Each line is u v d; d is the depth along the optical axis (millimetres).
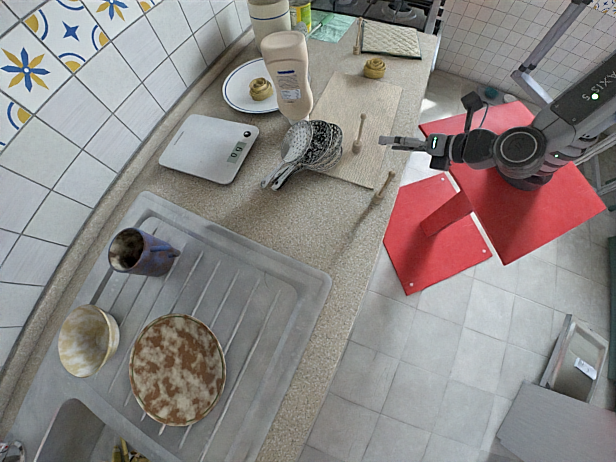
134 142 476
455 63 1762
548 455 634
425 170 1487
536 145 215
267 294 398
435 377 1036
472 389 995
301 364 350
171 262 414
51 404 321
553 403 763
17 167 281
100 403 326
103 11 305
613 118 371
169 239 446
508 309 1128
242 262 422
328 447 945
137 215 464
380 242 419
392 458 906
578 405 668
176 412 316
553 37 453
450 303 1170
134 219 461
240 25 624
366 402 1017
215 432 313
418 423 959
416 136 1597
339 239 426
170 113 532
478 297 1168
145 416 323
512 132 234
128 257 380
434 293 1197
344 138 507
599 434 538
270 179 458
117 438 429
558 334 1046
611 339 985
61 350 318
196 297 401
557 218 584
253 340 370
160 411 315
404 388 1029
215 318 384
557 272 1176
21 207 303
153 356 355
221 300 396
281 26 568
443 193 1404
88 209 424
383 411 995
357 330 1154
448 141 305
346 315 376
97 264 424
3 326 308
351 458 919
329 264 410
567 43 1220
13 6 202
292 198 462
